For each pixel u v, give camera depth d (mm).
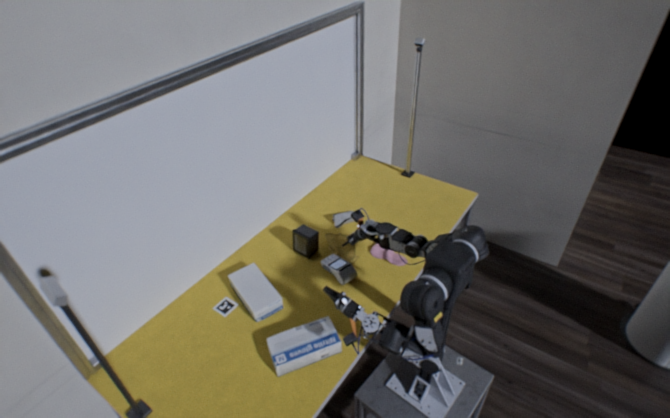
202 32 1425
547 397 2149
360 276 1757
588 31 2036
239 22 1542
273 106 1774
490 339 2427
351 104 2283
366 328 1303
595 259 2894
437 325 1220
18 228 1118
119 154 1280
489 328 2486
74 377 1465
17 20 992
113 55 1205
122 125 1256
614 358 2306
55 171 1145
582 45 2081
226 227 1797
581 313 2547
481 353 2358
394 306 1628
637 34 1935
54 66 1089
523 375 2247
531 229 2812
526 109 2405
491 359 2327
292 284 1735
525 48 2236
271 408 1329
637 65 1997
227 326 1581
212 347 1512
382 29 2419
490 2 2212
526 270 2836
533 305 2606
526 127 2461
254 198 1883
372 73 2496
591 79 2138
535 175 2589
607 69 2075
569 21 2058
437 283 1197
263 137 1790
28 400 1348
